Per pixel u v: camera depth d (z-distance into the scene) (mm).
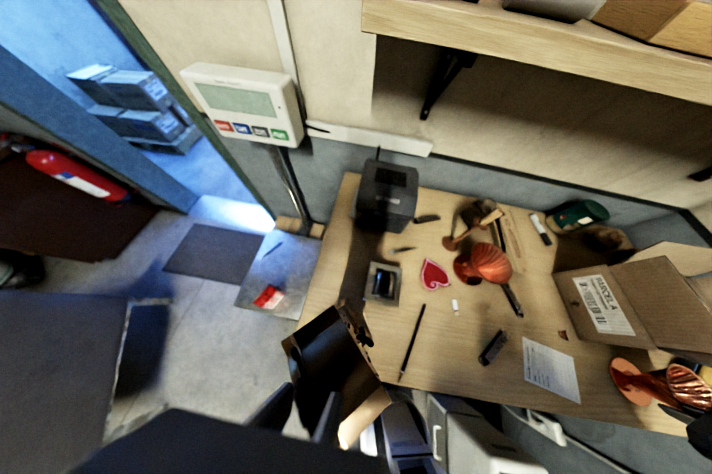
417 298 421
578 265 504
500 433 682
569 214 508
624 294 339
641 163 394
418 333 384
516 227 528
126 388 886
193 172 1674
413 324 392
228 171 1714
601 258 524
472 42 171
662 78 163
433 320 399
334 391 105
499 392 340
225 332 1057
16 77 619
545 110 345
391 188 414
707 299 349
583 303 401
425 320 398
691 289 259
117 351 735
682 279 268
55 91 708
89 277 1135
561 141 391
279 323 1110
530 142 409
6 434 443
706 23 145
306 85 393
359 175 610
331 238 482
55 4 1334
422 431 449
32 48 1285
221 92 338
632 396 348
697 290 362
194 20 318
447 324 397
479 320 406
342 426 105
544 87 313
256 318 1111
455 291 437
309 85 392
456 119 399
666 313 283
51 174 813
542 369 365
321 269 438
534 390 345
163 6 306
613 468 508
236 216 1463
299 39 320
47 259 1166
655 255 330
